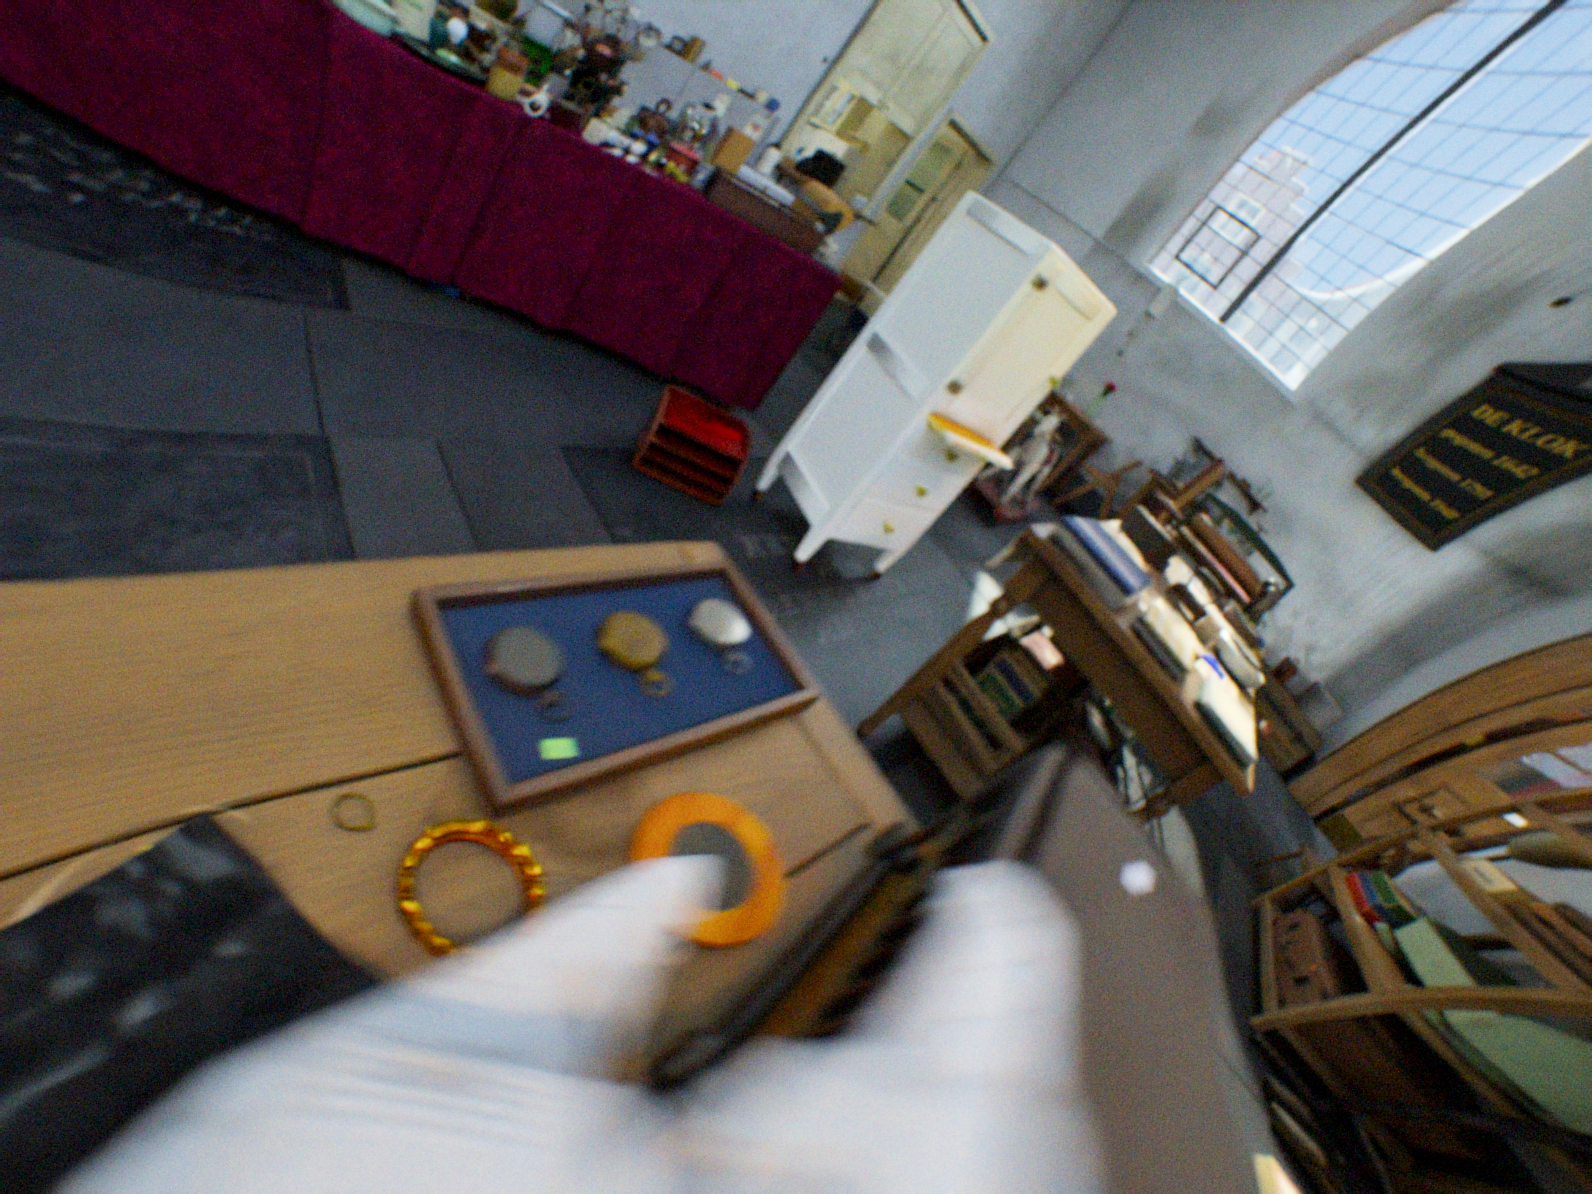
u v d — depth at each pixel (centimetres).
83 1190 16.0
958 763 165.5
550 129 179.1
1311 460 430.9
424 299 204.1
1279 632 457.0
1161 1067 19.1
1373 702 400.6
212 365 126.8
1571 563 343.5
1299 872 302.7
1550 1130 138.0
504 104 170.3
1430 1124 156.9
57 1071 17.3
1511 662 321.1
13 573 80.0
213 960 19.6
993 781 38.2
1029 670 179.9
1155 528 182.3
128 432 103.6
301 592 33.0
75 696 22.9
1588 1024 171.1
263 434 124.9
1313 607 437.3
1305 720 402.8
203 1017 18.7
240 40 146.0
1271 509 456.4
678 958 31.6
